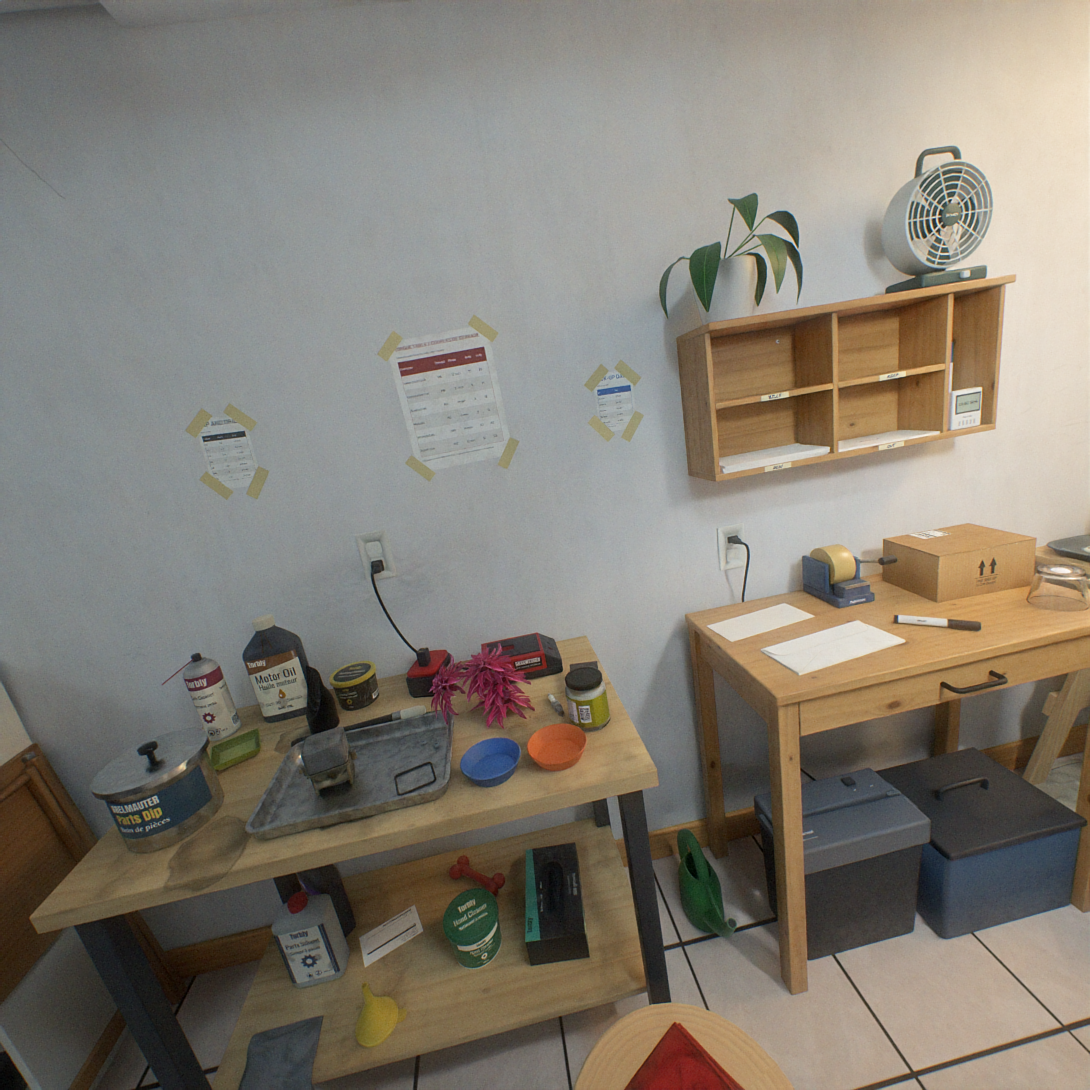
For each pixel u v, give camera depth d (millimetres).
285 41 882
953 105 1050
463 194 974
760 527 1227
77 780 1158
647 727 1324
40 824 1068
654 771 743
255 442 1033
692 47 964
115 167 894
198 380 992
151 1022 762
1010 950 1070
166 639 1106
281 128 911
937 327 1041
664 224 1033
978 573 1056
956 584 1059
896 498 1256
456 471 1100
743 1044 637
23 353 944
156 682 1127
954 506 1283
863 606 1107
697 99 986
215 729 1023
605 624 1236
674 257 1051
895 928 1118
